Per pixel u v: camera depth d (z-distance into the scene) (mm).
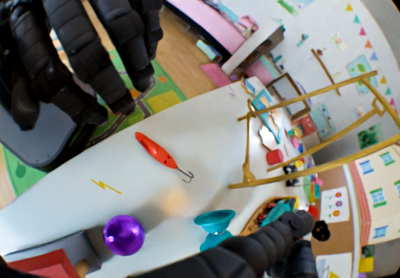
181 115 223
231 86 371
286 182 336
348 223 249
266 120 390
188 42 1600
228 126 280
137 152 160
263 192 261
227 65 1657
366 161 349
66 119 357
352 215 255
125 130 163
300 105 1960
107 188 125
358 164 394
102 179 125
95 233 97
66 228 81
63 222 82
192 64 1376
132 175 146
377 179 235
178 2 1467
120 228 88
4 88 131
